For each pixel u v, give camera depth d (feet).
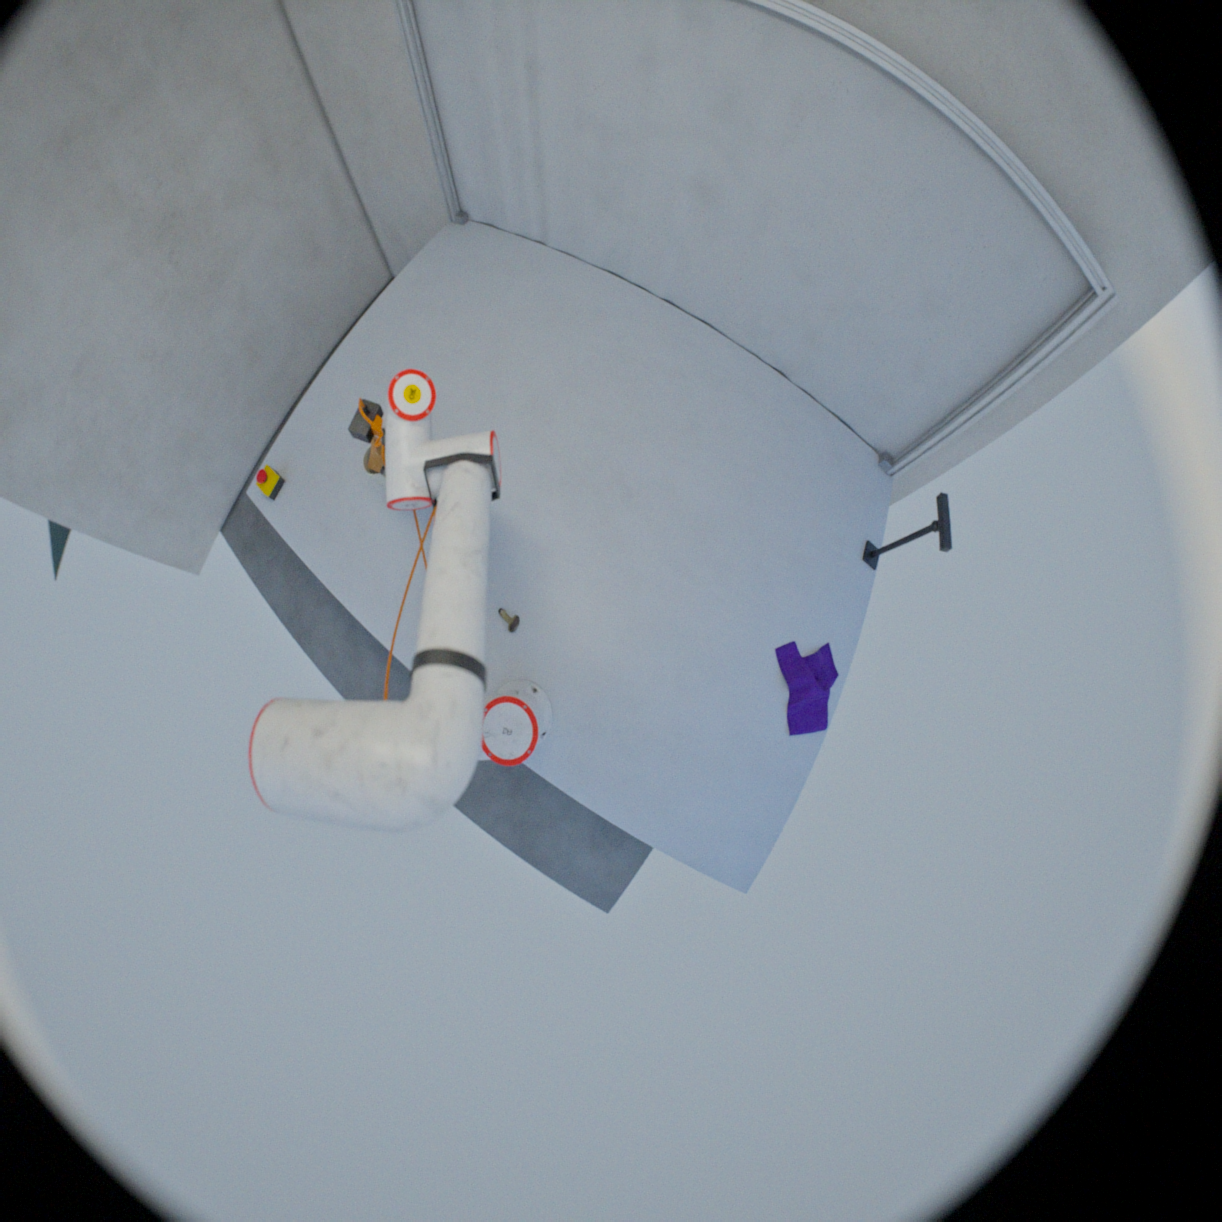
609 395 3.472
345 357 3.784
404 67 2.681
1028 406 1.524
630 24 1.531
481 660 1.268
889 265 1.850
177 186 2.452
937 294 1.678
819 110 1.362
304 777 0.893
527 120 2.670
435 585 1.352
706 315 3.583
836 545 3.037
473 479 1.706
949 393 2.111
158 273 2.884
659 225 3.016
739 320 3.329
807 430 3.318
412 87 2.925
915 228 1.485
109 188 1.579
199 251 3.317
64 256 1.437
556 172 3.073
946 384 2.088
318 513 3.350
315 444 3.536
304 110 3.353
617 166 2.714
